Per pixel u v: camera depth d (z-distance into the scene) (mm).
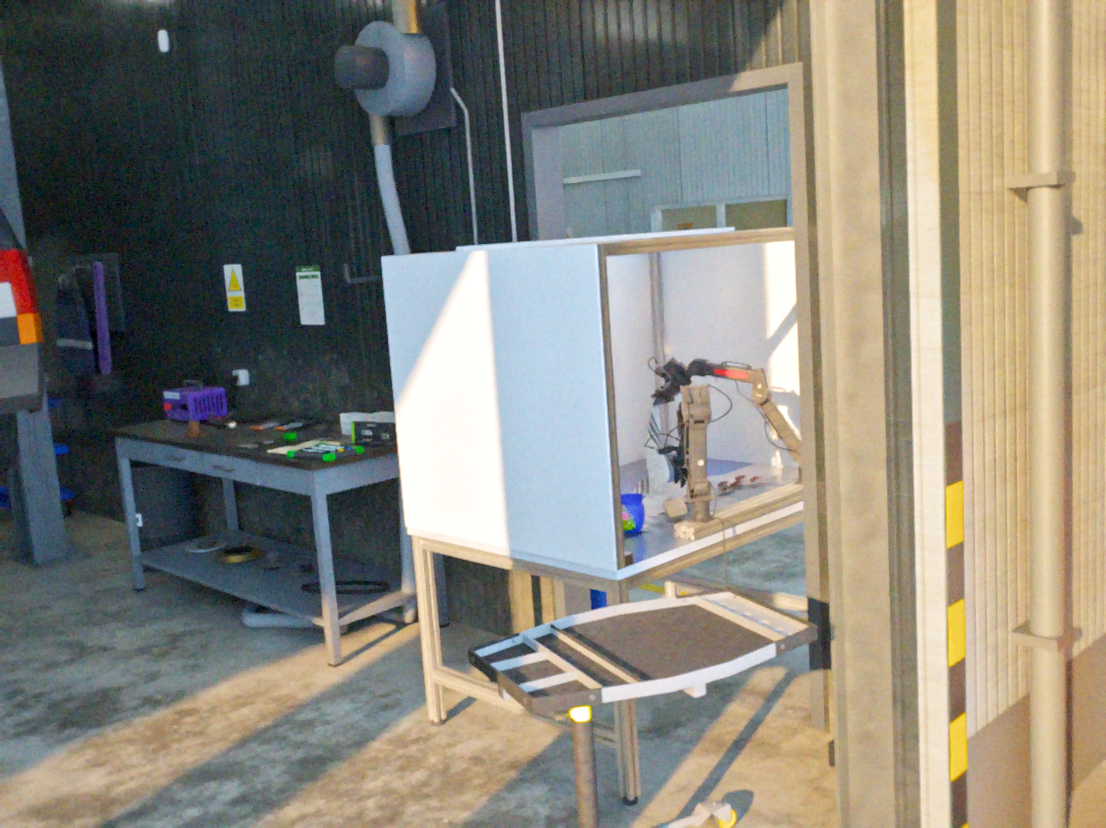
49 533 6937
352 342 5604
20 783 3977
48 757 4174
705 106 10610
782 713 4113
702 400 3683
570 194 12006
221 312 6480
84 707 4627
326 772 3898
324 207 5596
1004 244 2883
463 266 3664
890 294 2748
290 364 6042
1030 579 3014
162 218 6809
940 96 2592
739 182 10472
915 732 2886
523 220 4614
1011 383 2961
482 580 5165
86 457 8192
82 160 7474
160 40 6402
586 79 4258
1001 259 2876
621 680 2654
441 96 4823
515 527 3680
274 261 5997
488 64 4619
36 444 6852
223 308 6456
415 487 4034
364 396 5602
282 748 4112
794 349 4541
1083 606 3409
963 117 2687
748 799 3516
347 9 5222
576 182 11865
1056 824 3070
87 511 8334
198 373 6789
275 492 6361
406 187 5117
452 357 3775
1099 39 3238
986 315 2835
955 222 2680
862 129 2801
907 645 2864
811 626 2840
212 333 6592
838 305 2924
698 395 3681
